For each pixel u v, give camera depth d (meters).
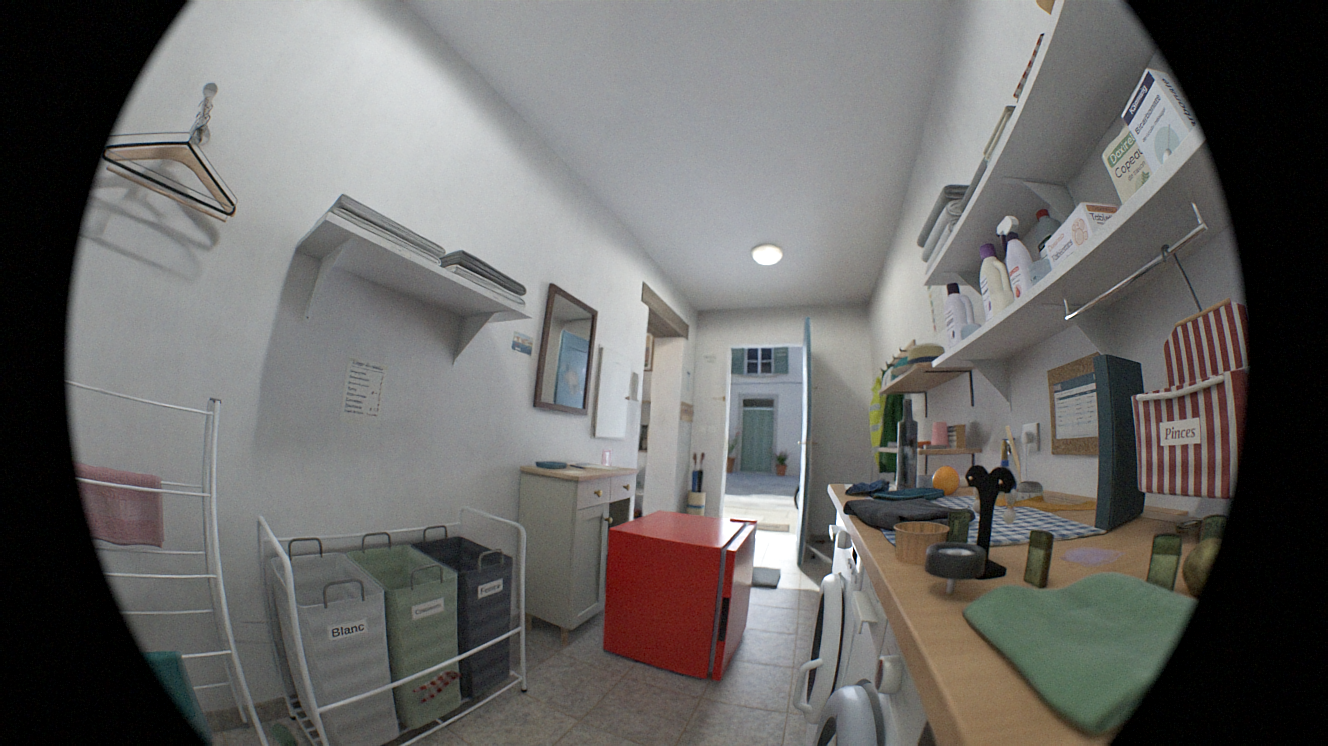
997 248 0.831
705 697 1.065
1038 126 0.396
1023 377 0.805
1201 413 0.114
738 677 1.196
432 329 1.213
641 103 1.507
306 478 0.746
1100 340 0.428
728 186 2.099
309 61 0.600
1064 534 0.290
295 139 0.647
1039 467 0.683
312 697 0.378
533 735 0.774
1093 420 0.468
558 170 1.895
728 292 3.767
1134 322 0.344
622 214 2.496
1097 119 0.299
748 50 1.159
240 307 0.581
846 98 1.302
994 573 0.246
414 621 0.709
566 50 1.199
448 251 1.266
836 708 0.339
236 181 0.513
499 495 1.496
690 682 1.168
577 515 1.474
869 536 0.478
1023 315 0.570
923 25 0.826
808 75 1.228
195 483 0.435
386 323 1.034
